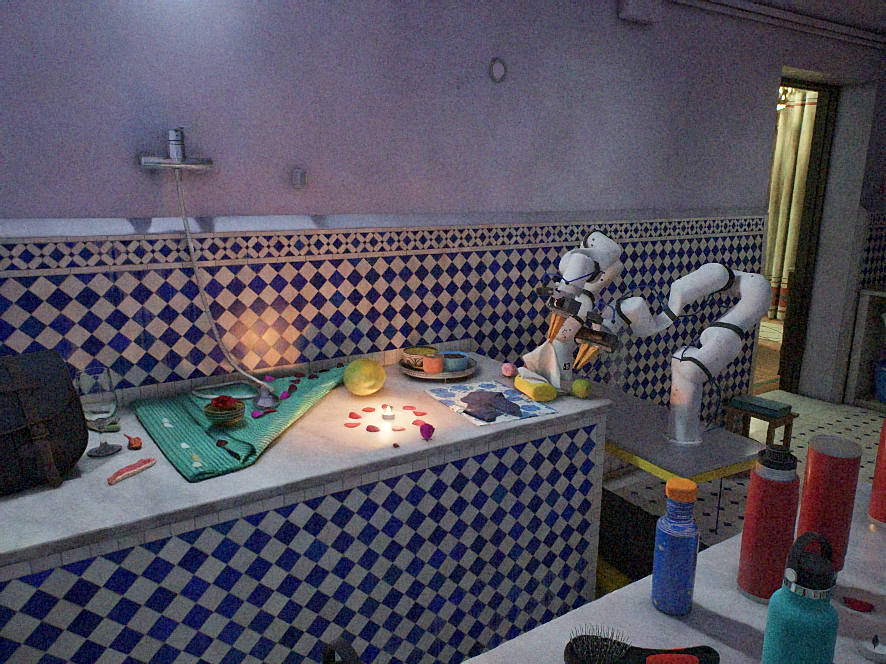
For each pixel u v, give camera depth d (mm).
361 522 1712
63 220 1941
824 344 4740
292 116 2255
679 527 1075
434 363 2340
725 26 3385
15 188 1868
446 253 2649
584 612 1107
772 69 3665
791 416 3730
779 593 822
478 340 2814
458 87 2591
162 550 1439
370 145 2432
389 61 2412
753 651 1023
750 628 1075
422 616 1888
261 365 2302
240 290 2215
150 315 2073
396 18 2397
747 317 2100
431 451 1788
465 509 1904
